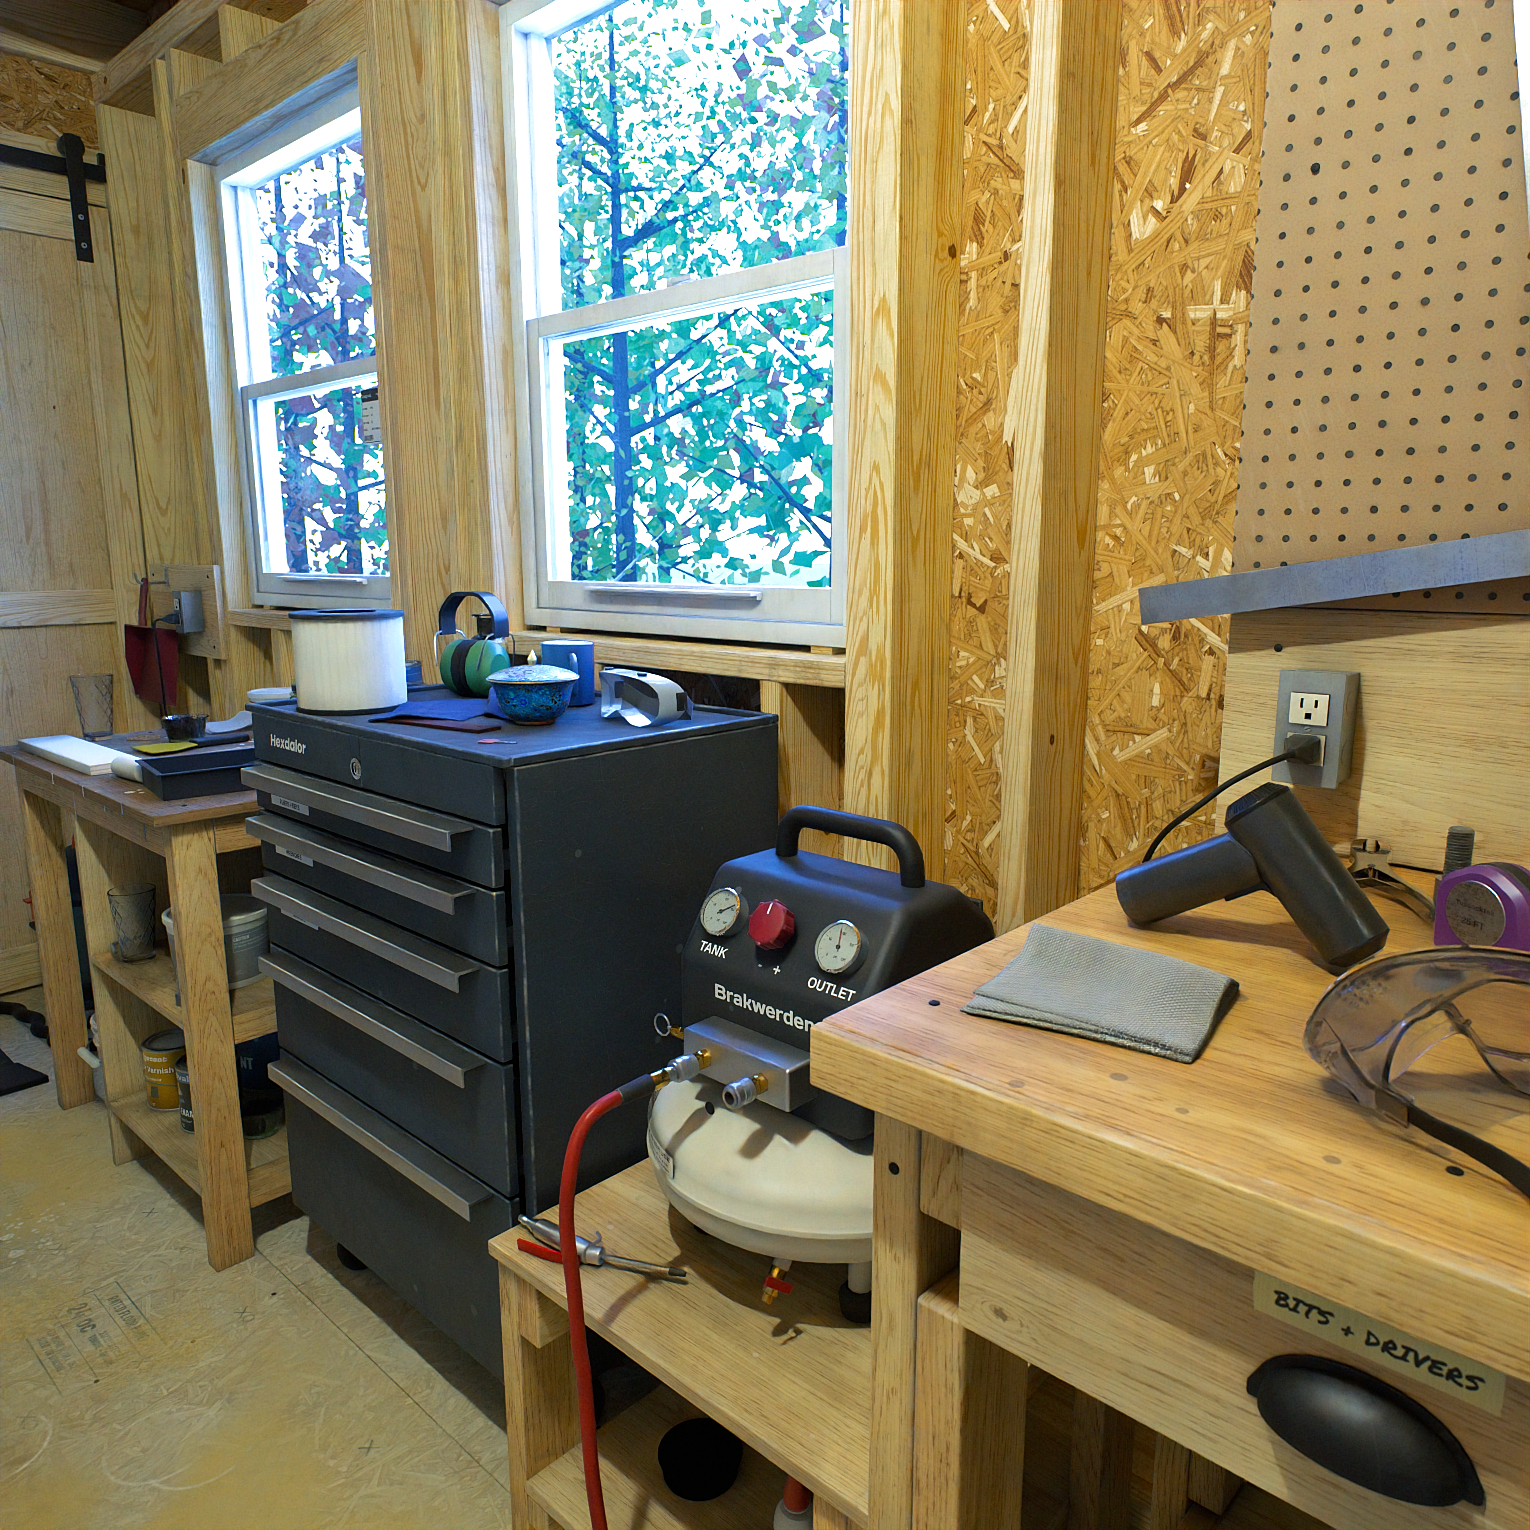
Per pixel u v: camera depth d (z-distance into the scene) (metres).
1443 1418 0.511
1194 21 1.240
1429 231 0.978
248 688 2.937
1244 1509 1.200
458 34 1.904
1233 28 1.214
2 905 3.050
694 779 1.470
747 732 1.532
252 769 1.641
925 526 1.490
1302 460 1.073
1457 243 0.966
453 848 1.337
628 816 1.394
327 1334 1.748
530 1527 1.341
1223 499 1.289
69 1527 1.403
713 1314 1.164
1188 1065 0.660
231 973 1.966
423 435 2.240
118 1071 2.204
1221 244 1.253
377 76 2.086
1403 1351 0.518
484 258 1.960
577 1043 1.379
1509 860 1.008
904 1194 0.738
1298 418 1.071
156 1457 1.512
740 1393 1.055
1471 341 0.969
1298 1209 0.519
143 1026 2.228
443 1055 1.369
